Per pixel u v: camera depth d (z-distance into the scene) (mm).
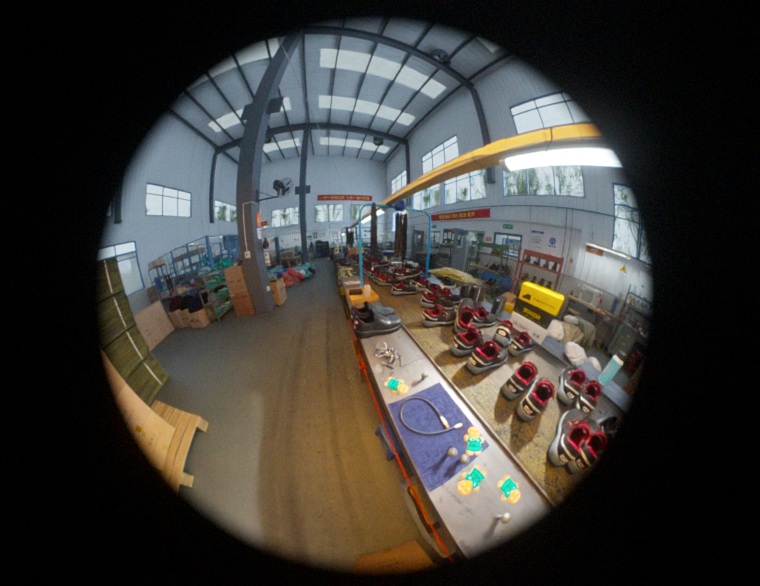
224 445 325
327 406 950
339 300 3048
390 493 326
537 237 2133
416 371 549
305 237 7037
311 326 2094
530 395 230
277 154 6202
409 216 8576
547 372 334
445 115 2880
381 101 2949
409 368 568
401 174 8250
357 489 353
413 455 235
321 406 942
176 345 930
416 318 969
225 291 2220
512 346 517
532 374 290
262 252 2144
